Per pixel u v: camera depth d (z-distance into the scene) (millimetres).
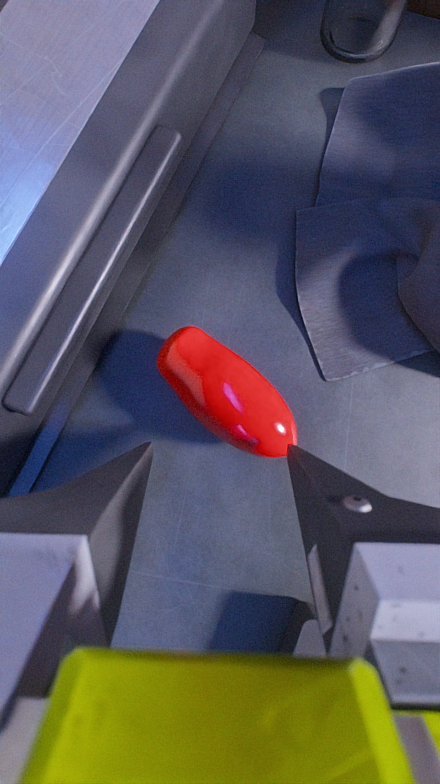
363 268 173
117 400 171
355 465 159
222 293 179
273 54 206
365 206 173
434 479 156
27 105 124
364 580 58
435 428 160
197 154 189
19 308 125
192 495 161
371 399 165
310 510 93
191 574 154
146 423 168
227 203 189
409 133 182
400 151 182
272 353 171
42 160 126
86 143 132
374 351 168
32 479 161
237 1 166
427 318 154
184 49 146
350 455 160
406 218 168
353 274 173
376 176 184
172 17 144
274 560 154
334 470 99
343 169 187
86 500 79
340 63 202
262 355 172
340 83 199
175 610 152
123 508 89
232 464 162
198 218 188
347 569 66
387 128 185
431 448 159
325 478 93
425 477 157
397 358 166
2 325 123
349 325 171
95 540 69
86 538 67
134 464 102
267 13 212
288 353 171
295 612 144
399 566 58
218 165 193
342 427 163
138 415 169
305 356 170
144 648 150
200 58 157
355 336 169
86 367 169
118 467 100
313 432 163
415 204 163
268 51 206
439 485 156
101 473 95
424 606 53
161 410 169
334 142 190
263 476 161
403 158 181
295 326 173
